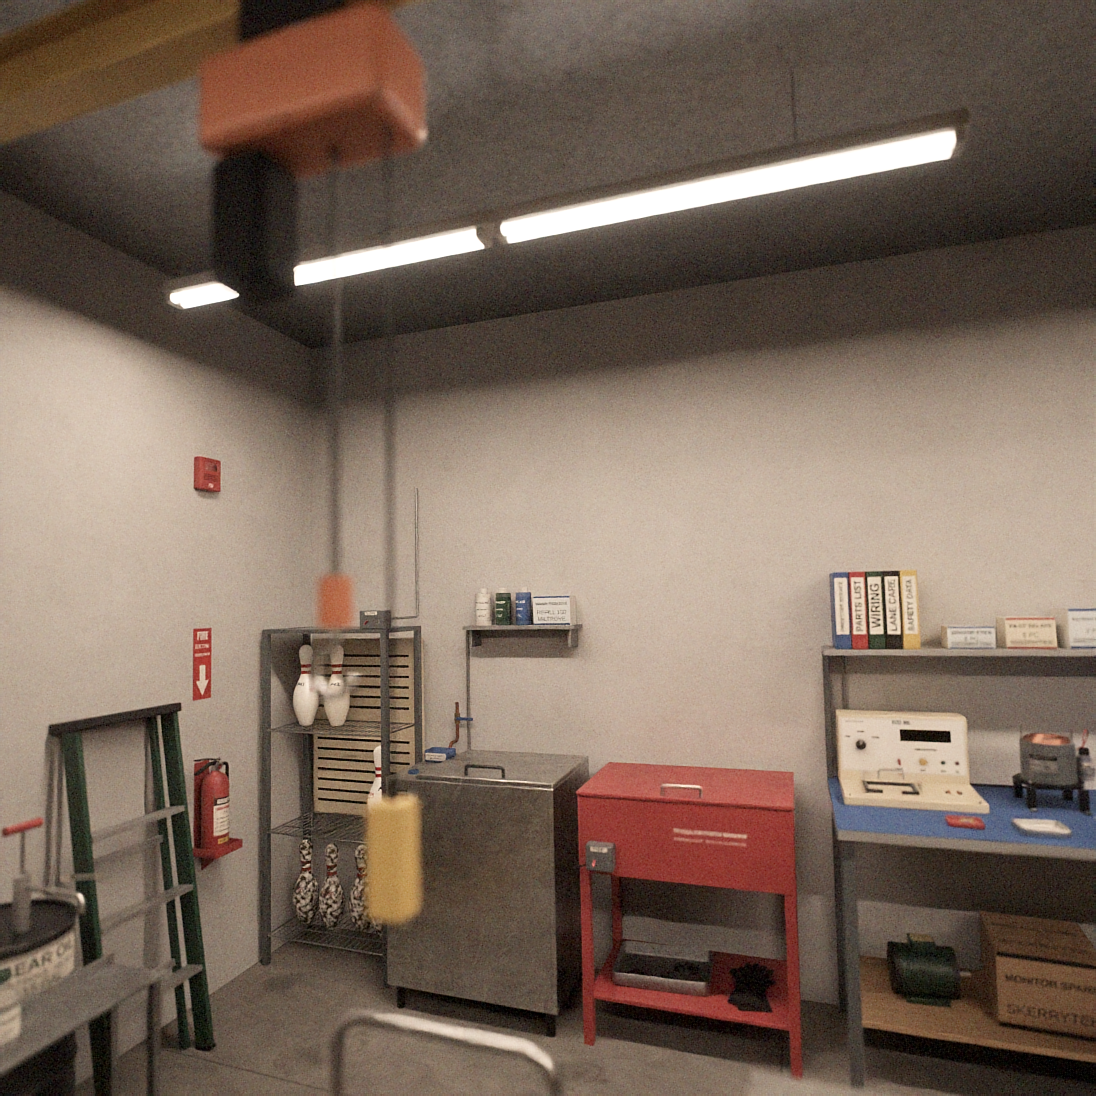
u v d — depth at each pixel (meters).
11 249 2.329
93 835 2.351
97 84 1.198
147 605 2.776
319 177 2.281
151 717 2.727
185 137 2.068
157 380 2.863
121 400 2.702
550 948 2.639
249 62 1.008
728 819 2.474
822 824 2.867
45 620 2.390
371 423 3.673
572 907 2.837
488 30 1.703
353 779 3.482
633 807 2.585
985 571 2.724
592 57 1.797
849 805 2.454
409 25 1.683
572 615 3.187
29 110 1.256
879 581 2.633
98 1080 2.242
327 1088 2.386
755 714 2.975
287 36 0.988
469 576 3.443
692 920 3.014
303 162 1.075
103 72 1.171
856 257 2.902
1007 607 2.694
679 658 3.091
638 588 3.167
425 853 2.828
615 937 3.041
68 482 2.488
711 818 2.493
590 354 3.299
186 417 2.996
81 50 1.222
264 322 3.446
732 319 3.092
